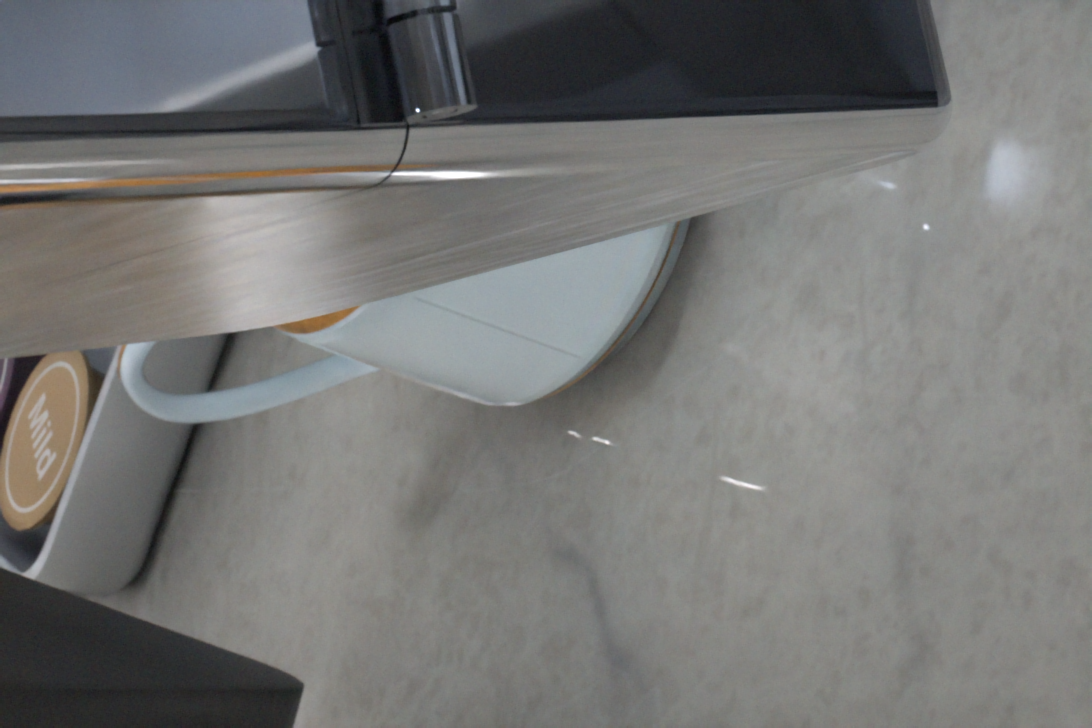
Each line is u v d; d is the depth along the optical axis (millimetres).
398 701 518
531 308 478
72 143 59
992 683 391
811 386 453
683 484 471
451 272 105
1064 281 412
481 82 72
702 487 466
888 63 92
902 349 437
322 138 66
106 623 76
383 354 484
